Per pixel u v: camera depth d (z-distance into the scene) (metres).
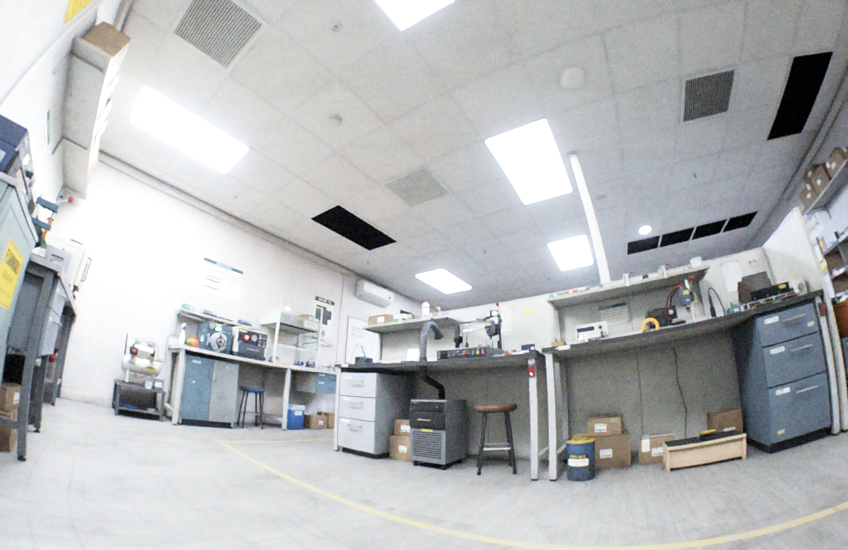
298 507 1.075
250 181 3.130
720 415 1.223
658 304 1.881
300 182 3.193
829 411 0.626
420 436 2.073
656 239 4.109
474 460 2.177
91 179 2.240
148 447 1.355
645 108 2.030
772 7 0.827
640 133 2.296
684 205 3.220
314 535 0.837
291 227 4.104
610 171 2.839
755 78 1.390
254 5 1.409
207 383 2.623
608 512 0.898
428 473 1.821
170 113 2.095
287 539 0.772
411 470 1.896
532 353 1.777
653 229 3.853
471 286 6.234
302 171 3.024
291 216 3.839
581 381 2.046
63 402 1.527
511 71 1.936
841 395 0.597
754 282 1.258
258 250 4.076
